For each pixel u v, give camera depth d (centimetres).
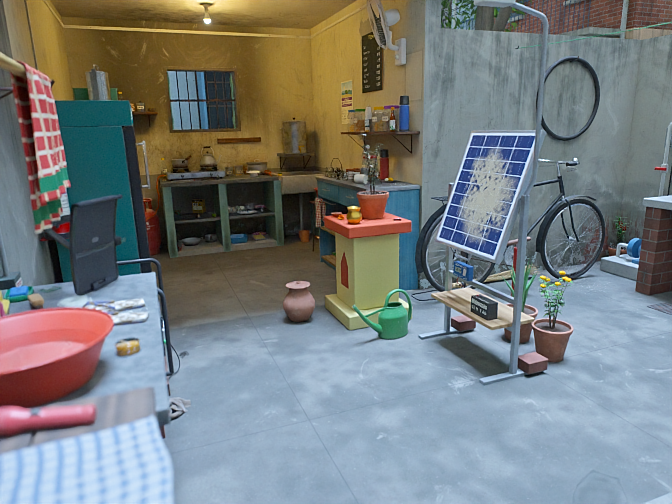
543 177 424.3
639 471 187.6
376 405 236.5
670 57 409.3
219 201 530.6
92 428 82.8
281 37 567.1
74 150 292.3
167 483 69.2
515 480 184.5
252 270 470.1
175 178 518.9
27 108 157.4
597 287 398.1
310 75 589.2
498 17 817.3
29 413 81.3
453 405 234.9
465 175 281.1
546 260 402.2
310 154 577.1
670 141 411.1
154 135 540.9
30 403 107.0
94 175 299.2
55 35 434.2
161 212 561.6
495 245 246.0
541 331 271.0
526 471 189.1
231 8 470.9
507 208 244.4
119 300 176.4
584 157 436.4
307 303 335.0
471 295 297.4
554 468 190.4
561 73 406.7
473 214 266.7
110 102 293.6
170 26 522.9
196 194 571.4
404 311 311.9
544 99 406.3
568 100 415.6
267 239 574.4
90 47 500.6
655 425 215.8
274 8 474.9
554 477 185.5
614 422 218.6
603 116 433.8
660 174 428.4
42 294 185.2
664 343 295.0
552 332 268.0
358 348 298.2
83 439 79.7
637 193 450.6
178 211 568.3
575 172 436.4
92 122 292.5
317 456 200.7
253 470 193.3
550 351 272.8
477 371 266.9
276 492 181.3
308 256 516.9
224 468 194.9
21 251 239.4
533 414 226.1
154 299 176.6
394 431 216.0
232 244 553.3
